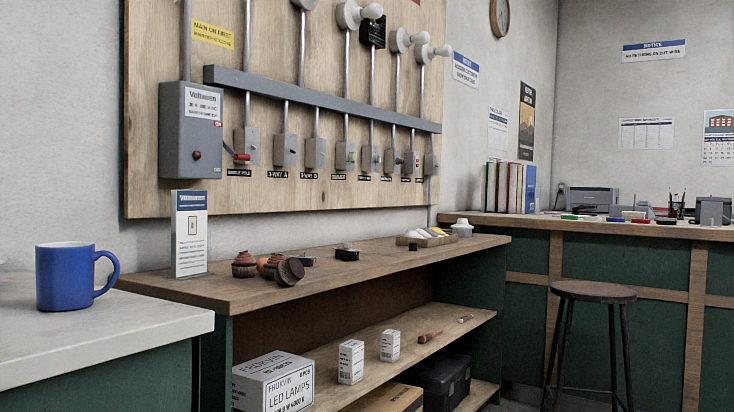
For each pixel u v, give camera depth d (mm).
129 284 1222
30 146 1111
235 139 1531
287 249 1828
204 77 1429
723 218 2456
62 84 1160
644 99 4557
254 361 1434
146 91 1291
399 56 2281
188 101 1294
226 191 1526
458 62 2997
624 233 2362
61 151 1166
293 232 1851
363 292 2238
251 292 1130
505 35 3530
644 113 4560
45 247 761
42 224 1140
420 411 2038
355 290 2184
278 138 1667
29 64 1102
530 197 3029
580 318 2522
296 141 1698
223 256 1582
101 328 695
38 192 1130
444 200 2936
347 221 2133
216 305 1067
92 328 694
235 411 1339
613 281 2440
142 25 1273
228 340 1075
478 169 3361
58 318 737
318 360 1838
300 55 1735
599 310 2476
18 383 574
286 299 1191
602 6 4712
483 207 3069
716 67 4274
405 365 1818
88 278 794
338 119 1976
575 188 4485
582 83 4821
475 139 3290
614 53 4671
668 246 2317
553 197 4988
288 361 1444
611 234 2439
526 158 4263
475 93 3250
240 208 1576
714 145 4294
